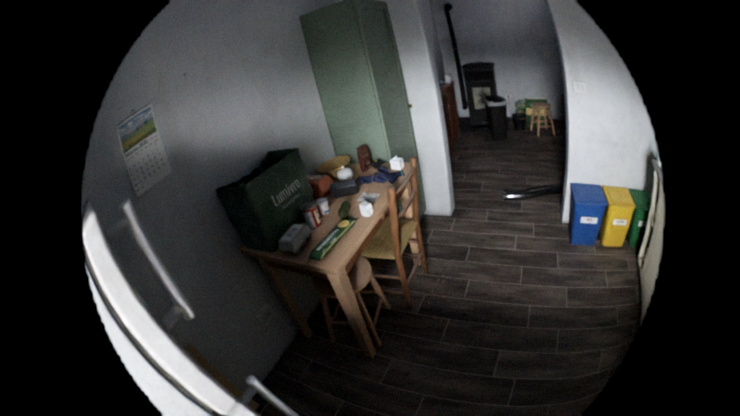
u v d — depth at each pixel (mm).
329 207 1548
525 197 2489
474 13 3906
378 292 1736
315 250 1193
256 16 1277
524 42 3811
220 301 1277
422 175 2490
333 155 2080
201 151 1160
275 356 1608
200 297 1170
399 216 1502
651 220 1087
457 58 4307
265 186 1239
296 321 1680
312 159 1883
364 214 1386
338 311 1921
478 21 3969
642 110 1150
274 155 1496
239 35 1215
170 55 881
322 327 1821
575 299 1467
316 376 1495
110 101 617
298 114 1725
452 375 1337
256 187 1197
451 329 1602
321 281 1538
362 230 1301
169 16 750
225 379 1187
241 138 1361
